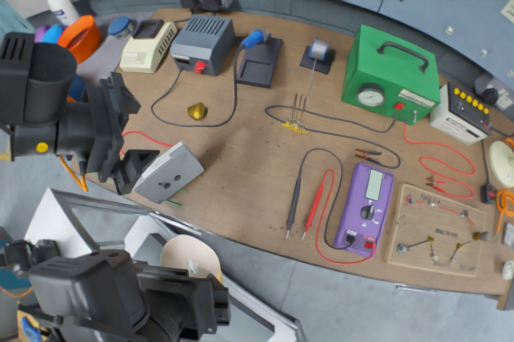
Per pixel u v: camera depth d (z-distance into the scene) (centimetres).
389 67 36.6
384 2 37.4
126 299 11.8
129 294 12.1
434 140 45.7
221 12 57.5
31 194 145.0
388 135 46.6
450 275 38.3
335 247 42.1
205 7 51.9
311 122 48.0
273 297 121.7
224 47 49.2
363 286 119.5
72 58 13.7
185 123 49.6
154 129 49.8
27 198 144.4
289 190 45.1
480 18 26.2
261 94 50.1
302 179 45.5
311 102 49.1
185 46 45.1
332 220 43.3
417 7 34.1
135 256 106.3
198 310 19.1
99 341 8.3
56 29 61.5
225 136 48.3
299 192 44.9
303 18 55.2
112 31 56.5
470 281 37.1
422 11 34.3
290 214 43.0
